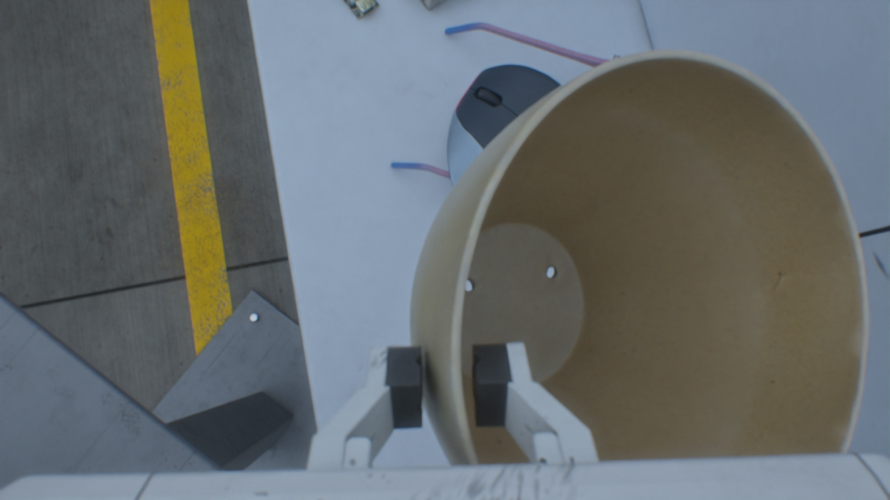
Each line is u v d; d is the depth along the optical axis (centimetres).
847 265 22.0
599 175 26.4
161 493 11.3
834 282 22.5
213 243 142.3
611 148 24.8
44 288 137.5
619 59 16.9
